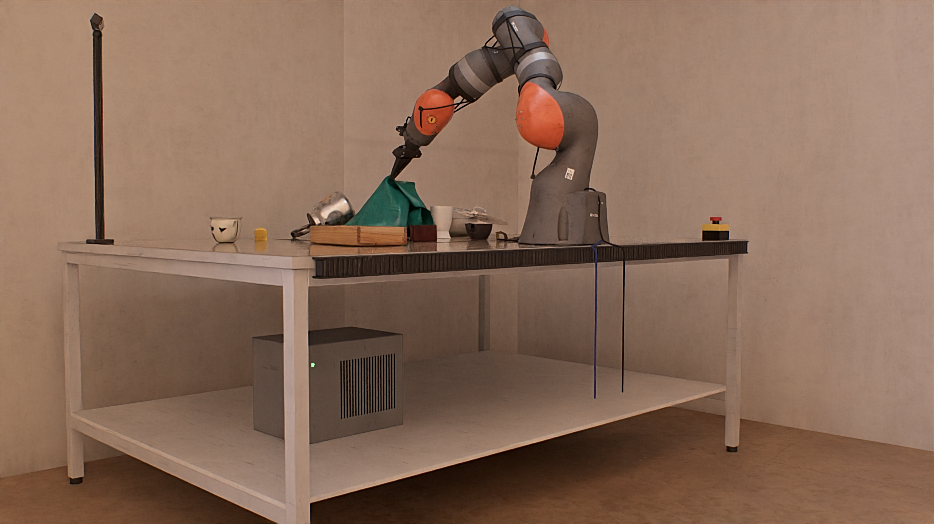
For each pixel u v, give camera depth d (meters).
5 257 2.802
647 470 2.941
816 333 3.450
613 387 3.171
